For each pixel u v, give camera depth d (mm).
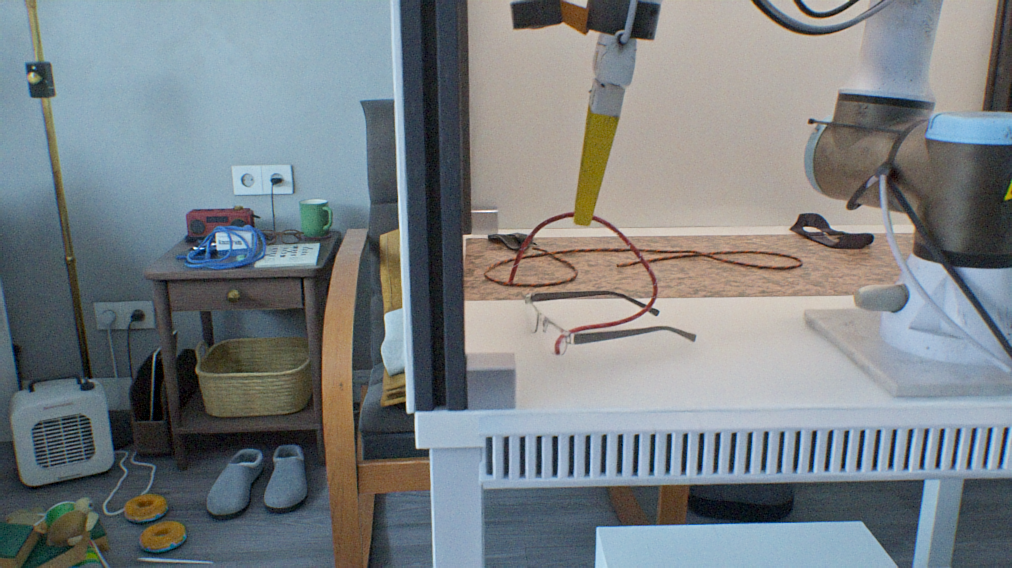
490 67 1276
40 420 2172
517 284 1031
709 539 1286
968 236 743
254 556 1926
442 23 608
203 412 2363
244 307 2191
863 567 1216
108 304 2601
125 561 1910
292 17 2422
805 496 2163
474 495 721
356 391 2725
